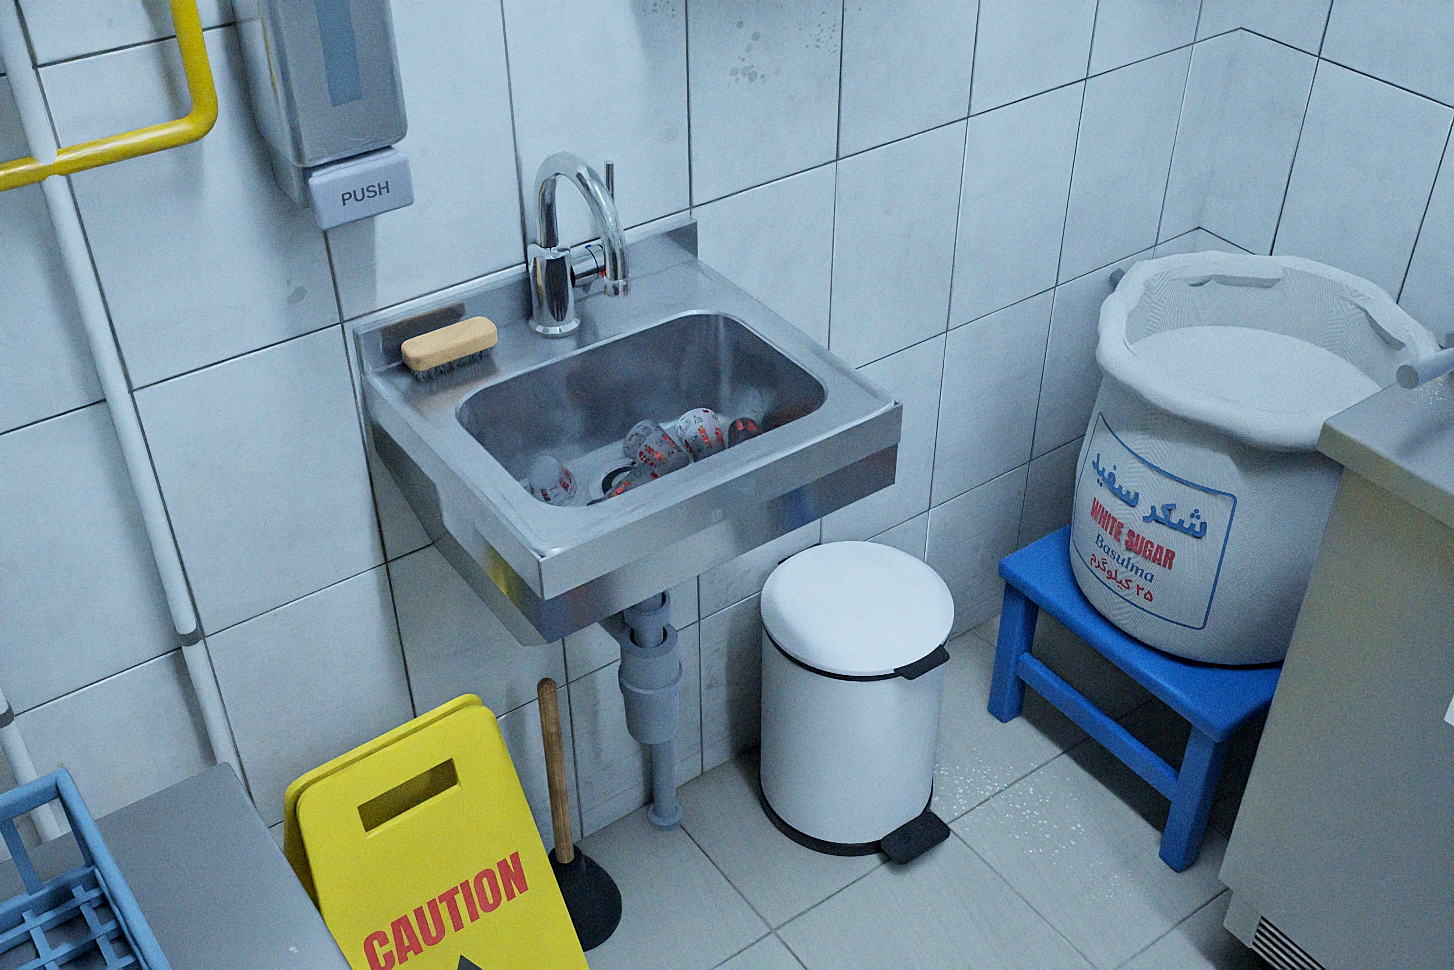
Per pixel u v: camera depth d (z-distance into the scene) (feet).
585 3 4.702
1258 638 6.194
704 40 5.042
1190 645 6.282
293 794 4.554
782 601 6.340
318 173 4.146
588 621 4.392
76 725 4.933
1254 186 7.003
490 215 4.890
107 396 4.270
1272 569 5.951
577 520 4.274
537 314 5.026
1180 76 6.669
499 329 5.084
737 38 5.119
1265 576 5.968
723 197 5.450
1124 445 6.060
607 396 5.132
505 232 4.958
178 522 4.775
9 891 3.073
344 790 4.580
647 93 5.014
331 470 5.024
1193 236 7.368
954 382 6.817
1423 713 4.789
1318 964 5.885
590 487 5.045
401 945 4.850
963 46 5.777
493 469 4.464
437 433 4.601
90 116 3.989
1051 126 6.322
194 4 3.853
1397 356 6.106
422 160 4.641
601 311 5.178
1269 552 5.908
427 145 4.625
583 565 4.250
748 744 7.297
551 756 5.919
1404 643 4.750
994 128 6.118
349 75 4.040
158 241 4.272
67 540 4.576
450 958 4.980
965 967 6.358
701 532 4.490
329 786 4.546
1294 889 5.585
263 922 3.013
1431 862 4.986
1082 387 7.457
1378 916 5.278
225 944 2.972
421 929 4.880
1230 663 6.310
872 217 5.955
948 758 7.285
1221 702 6.218
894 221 6.043
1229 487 5.799
